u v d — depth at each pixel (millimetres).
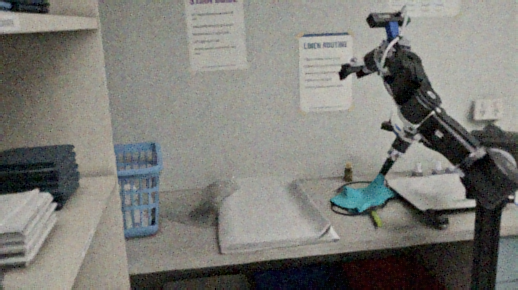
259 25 1864
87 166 1178
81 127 1155
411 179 1892
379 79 1983
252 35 1869
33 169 944
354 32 1923
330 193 1859
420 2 1933
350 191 1762
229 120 1933
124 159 1785
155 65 1843
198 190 1950
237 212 1638
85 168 1178
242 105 1926
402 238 1477
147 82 1853
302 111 1964
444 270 1895
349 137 2022
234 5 1833
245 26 1858
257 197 1789
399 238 1476
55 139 1152
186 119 1907
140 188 1490
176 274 2052
